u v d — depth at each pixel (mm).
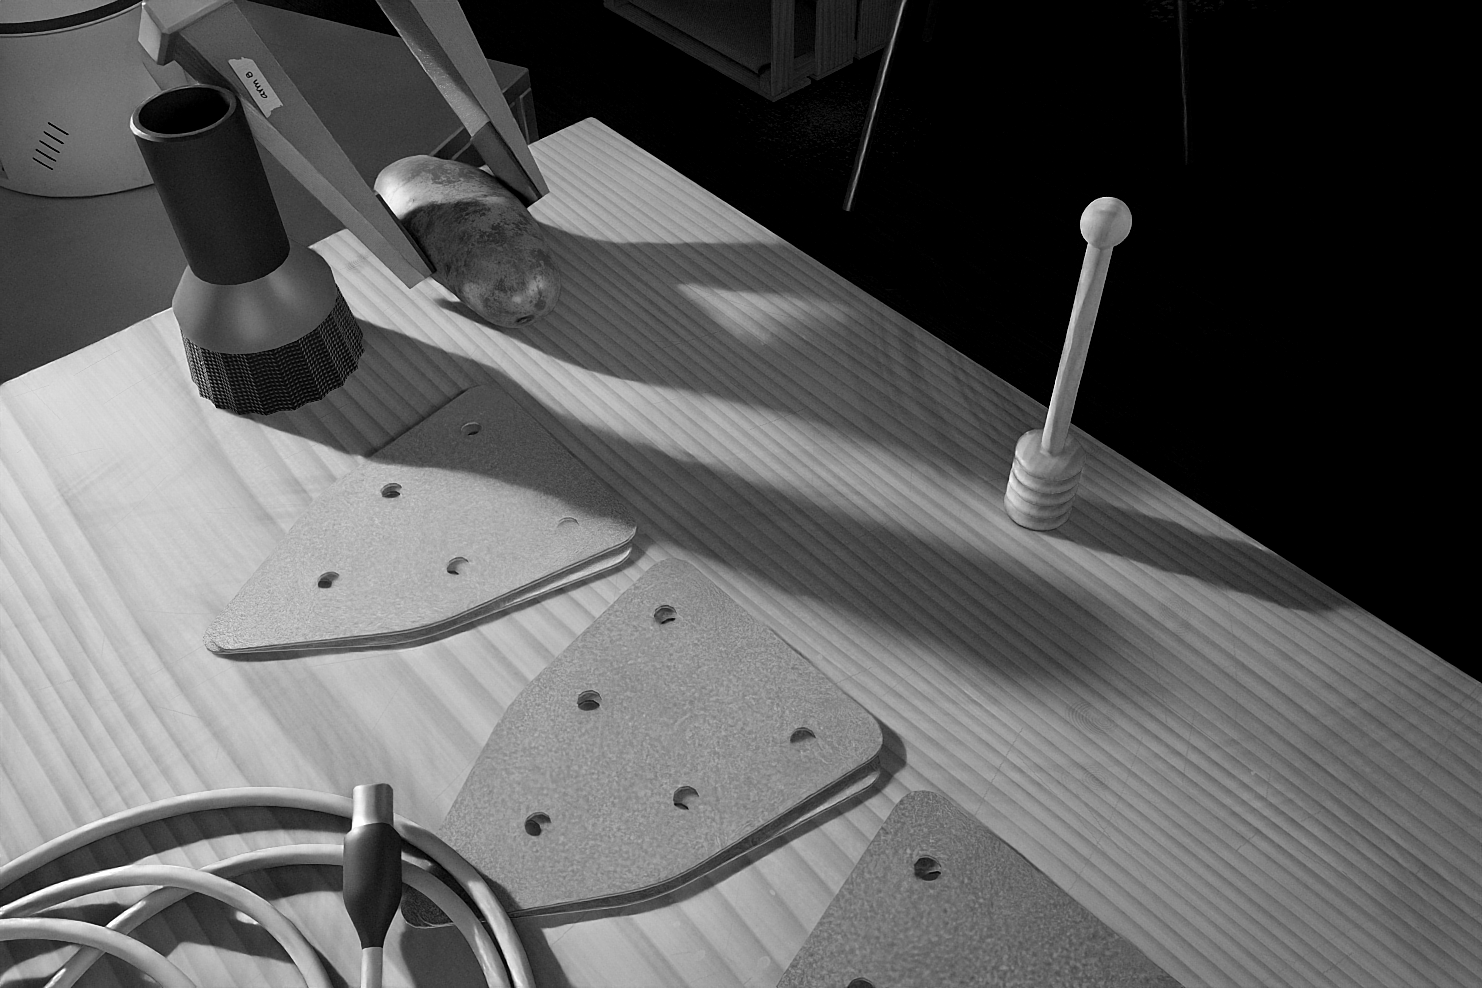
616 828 313
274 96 414
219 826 318
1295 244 1699
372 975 283
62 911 304
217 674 350
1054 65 2034
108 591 371
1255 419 1474
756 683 341
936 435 408
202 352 409
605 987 289
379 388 429
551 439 407
